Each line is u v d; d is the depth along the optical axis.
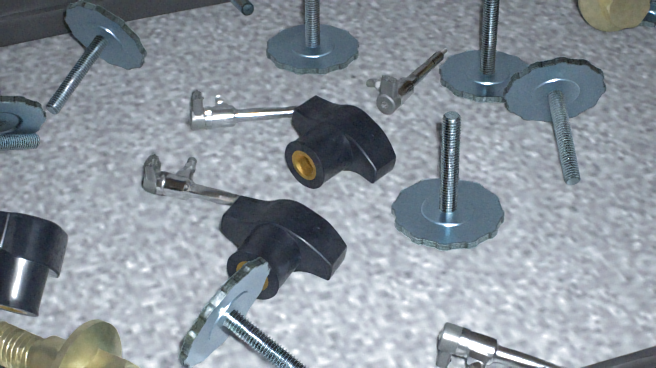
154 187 0.441
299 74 0.507
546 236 0.426
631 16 0.517
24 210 0.440
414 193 0.440
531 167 0.457
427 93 0.496
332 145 0.440
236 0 0.548
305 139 0.439
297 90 0.498
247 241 0.397
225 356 0.382
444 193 0.426
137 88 0.501
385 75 0.479
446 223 0.426
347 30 0.535
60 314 0.397
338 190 0.447
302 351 0.384
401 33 0.533
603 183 0.449
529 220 0.432
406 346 0.385
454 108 0.487
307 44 0.517
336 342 0.387
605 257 0.417
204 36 0.533
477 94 0.489
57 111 0.485
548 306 0.398
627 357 0.347
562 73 0.452
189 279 0.410
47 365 0.346
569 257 0.417
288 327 0.392
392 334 0.389
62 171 0.458
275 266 0.392
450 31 0.534
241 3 0.542
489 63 0.496
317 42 0.517
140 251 0.422
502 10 0.549
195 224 0.433
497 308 0.398
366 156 0.441
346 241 0.425
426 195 0.439
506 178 0.451
